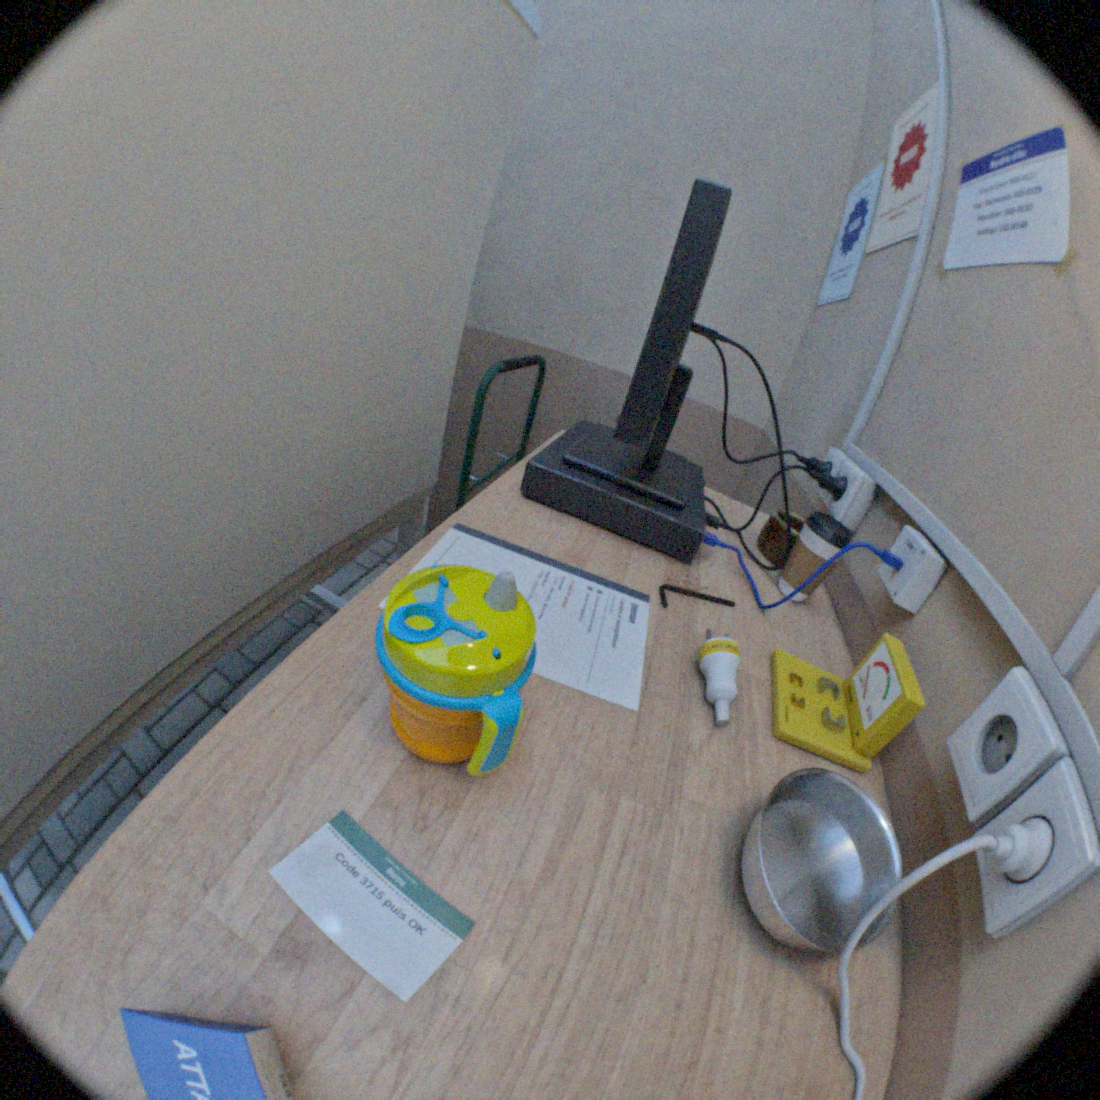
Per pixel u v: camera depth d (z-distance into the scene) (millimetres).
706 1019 121
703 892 188
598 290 1229
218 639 466
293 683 240
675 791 245
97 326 184
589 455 527
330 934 132
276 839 161
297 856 158
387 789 206
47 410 169
